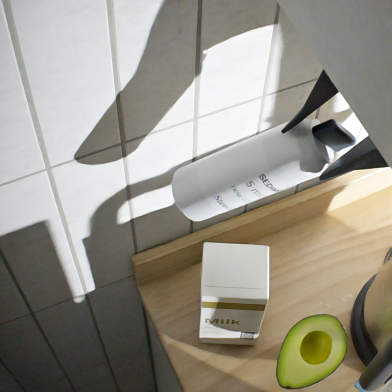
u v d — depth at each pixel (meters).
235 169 0.532
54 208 0.621
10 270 0.672
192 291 0.810
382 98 0.218
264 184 0.529
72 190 0.612
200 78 0.571
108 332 0.921
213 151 0.673
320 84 0.474
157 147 0.622
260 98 0.638
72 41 0.467
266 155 0.521
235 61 0.575
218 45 0.547
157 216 0.724
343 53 0.232
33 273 0.697
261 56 0.586
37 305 0.759
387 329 0.714
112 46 0.492
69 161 0.577
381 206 0.904
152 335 0.957
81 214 0.651
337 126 0.505
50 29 0.448
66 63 0.482
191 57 0.544
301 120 0.496
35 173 0.567
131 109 0.560
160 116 0.587
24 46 0.449
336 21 0.229
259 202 0.812
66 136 0.547
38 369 0.917
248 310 0.688
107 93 0.530
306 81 0.652
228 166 0.536
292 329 0.761
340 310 0.817
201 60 0.552
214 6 0.508
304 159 0.511
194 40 0.529
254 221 0.807
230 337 0.757
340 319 0.811
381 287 0.725
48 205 0.612
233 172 0.533
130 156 0.613
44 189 0.590
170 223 0.750
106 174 0.618
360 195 0.897
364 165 0.491
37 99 0.496
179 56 0.536
